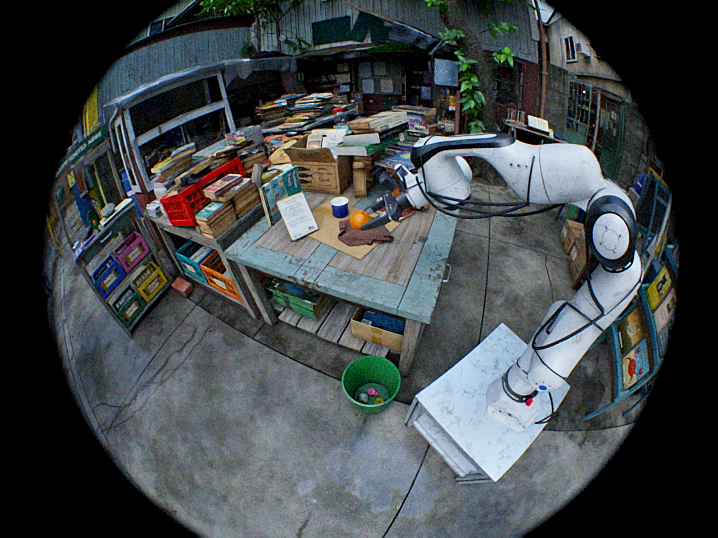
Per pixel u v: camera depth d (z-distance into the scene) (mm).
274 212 1075
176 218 1101
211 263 1552
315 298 1221
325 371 1212
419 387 1118
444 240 1044
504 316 1377
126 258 1226
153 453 702
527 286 1534
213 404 1032
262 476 772
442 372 1165
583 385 909
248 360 1254
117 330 1323
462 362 794
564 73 2013
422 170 532
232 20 2086
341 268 948
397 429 966
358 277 909
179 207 1024
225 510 575
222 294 1501
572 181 284
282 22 3107
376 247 1029
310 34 3210
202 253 1679
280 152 1560
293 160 1327
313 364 1244
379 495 722
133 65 1168
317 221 1189
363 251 1008
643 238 1831
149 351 1231
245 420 988
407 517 620
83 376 880
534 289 1507
